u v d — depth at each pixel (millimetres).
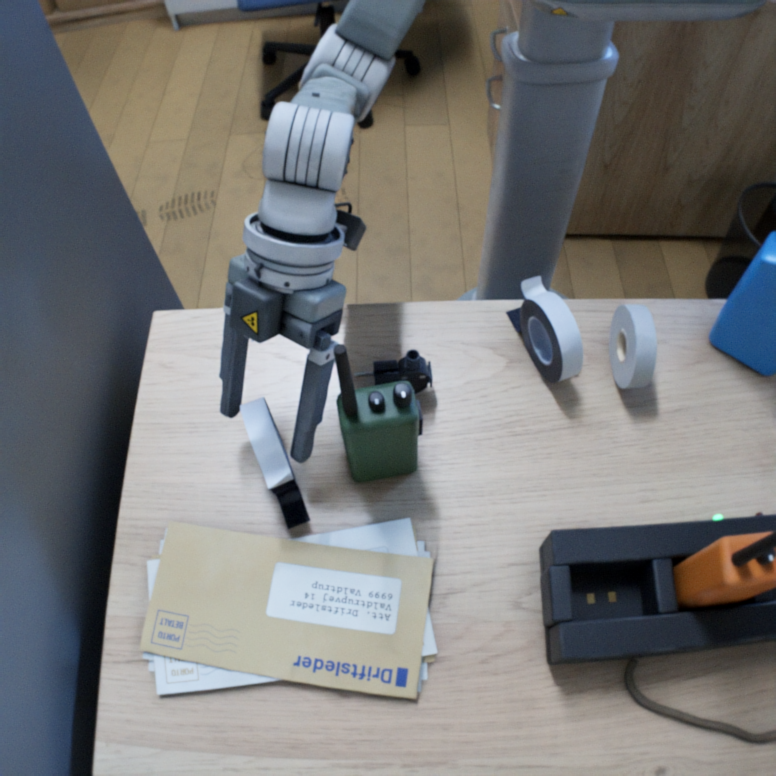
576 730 460
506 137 904
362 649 492
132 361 691
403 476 568
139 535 552
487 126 1812
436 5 2220
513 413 591
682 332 622
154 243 1728
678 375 600
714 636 435
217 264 1680
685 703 462
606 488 552
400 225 1710
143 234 721
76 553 543
